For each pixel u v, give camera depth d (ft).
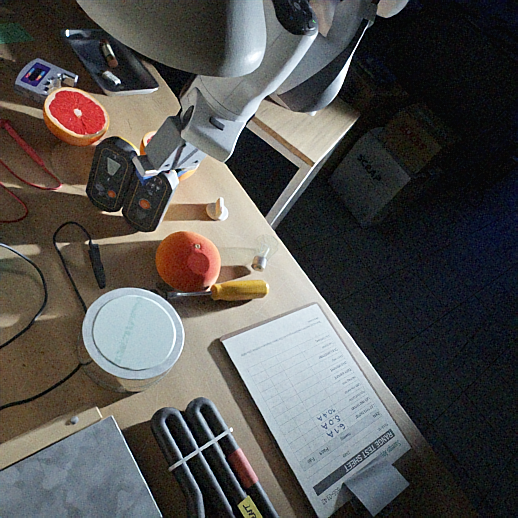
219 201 2.812
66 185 2.486
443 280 8.702
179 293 2.305
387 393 2.573
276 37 1.593
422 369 7.048
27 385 1.815
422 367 7.073
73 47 3.117
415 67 9.028
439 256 9.138
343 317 6.992
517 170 13.756
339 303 7.136
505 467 6.581
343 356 2.577
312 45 1.911
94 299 2.157
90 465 1.682
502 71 7.943
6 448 1.617
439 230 9.738
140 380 1.866
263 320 2.495
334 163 8.698
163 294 2.335
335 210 8.566
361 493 2.088
